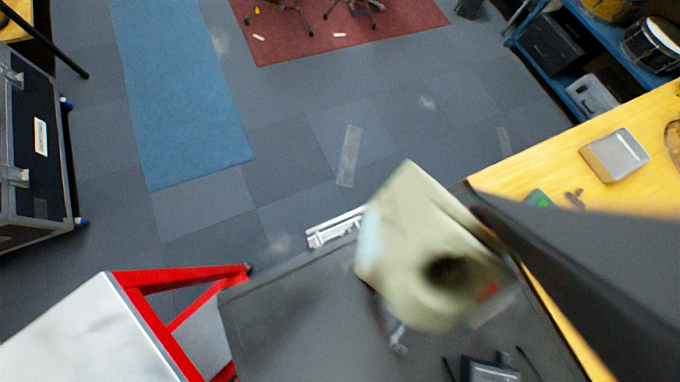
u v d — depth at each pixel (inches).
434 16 79.98
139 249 44.18
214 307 32.07
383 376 2.75
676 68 52.83
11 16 40.10
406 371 13.17
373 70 67.78
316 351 2.24
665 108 24.80
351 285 3.22
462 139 63.60
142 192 47.77
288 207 50.82
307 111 59.89
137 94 54.89
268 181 52.20
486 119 67.30
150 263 43.64
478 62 75.29
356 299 3.14
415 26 76.77
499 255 2.67
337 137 58.46
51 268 41.17
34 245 41.98
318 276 14.28
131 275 15.40
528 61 79.12
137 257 43.68
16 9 45.15
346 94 63.45
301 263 14.54
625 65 55.85
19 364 11.61
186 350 30.01
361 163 56.88
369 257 3.49
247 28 66.52
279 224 49.33
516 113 69.82
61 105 49.80
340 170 55.49
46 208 36.46
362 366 2.58
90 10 61.73
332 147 57.30
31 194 35.00
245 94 59.13
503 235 2.51
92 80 54.79
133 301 13.95
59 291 40.19
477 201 2.73
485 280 2.40
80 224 42.70
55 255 41.92
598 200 19.17
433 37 76.44
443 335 14.08
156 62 58.61
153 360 12.46
